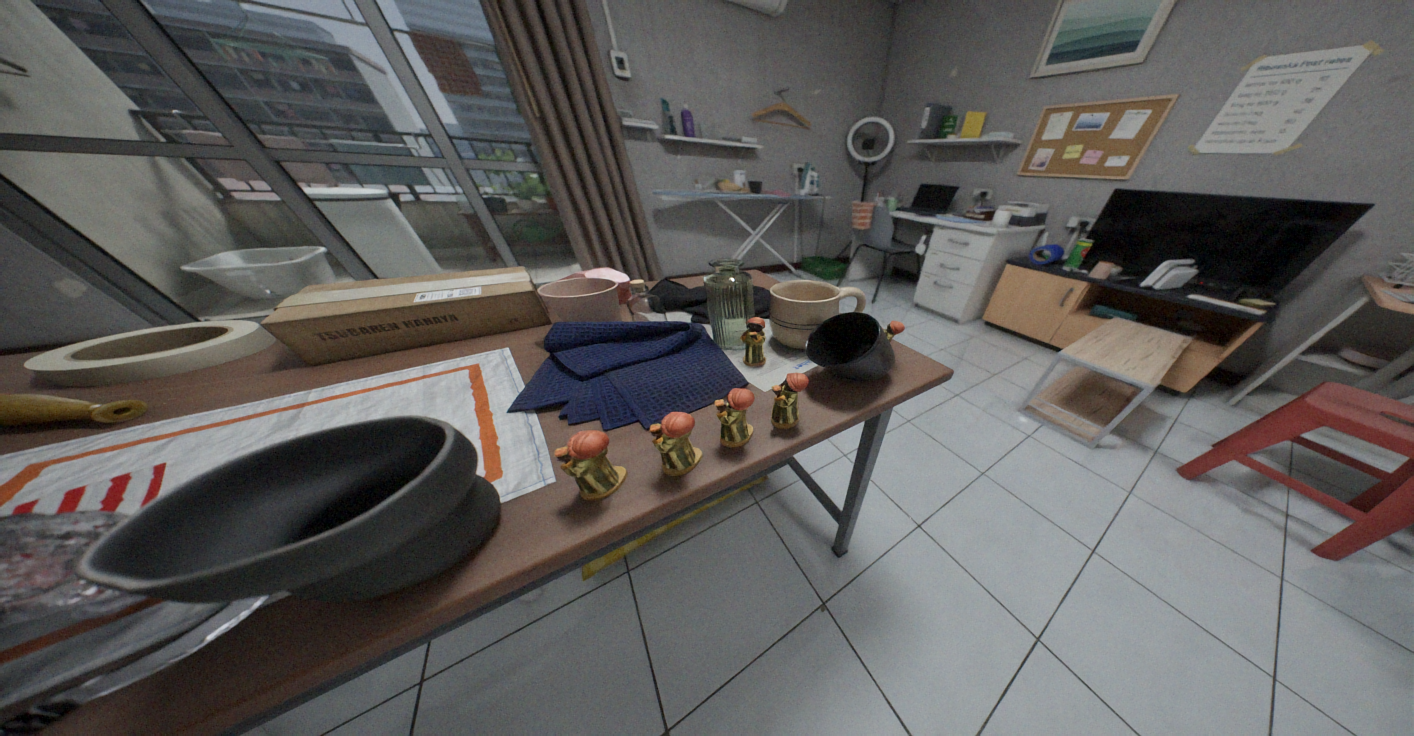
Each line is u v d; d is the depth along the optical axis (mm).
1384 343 1225
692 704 544
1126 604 716
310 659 151
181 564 133
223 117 1167
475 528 187
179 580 111
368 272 1578
